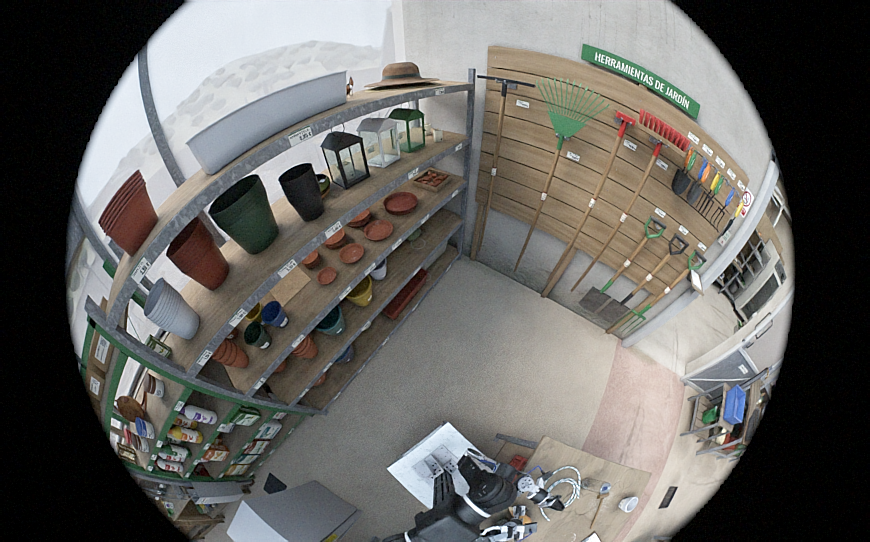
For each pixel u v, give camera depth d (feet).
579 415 4.222
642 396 4.024
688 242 2.359
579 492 1.437
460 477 2.657
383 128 2.884
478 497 1.059
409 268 5.156
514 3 1.616
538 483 1.418
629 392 4.245
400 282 4.924
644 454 2.746
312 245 2.437
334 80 1.814
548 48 2.104
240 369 2.416
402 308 5.979
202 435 1.687
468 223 6.595
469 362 5.499
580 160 3.252
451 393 5.013
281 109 1.517
